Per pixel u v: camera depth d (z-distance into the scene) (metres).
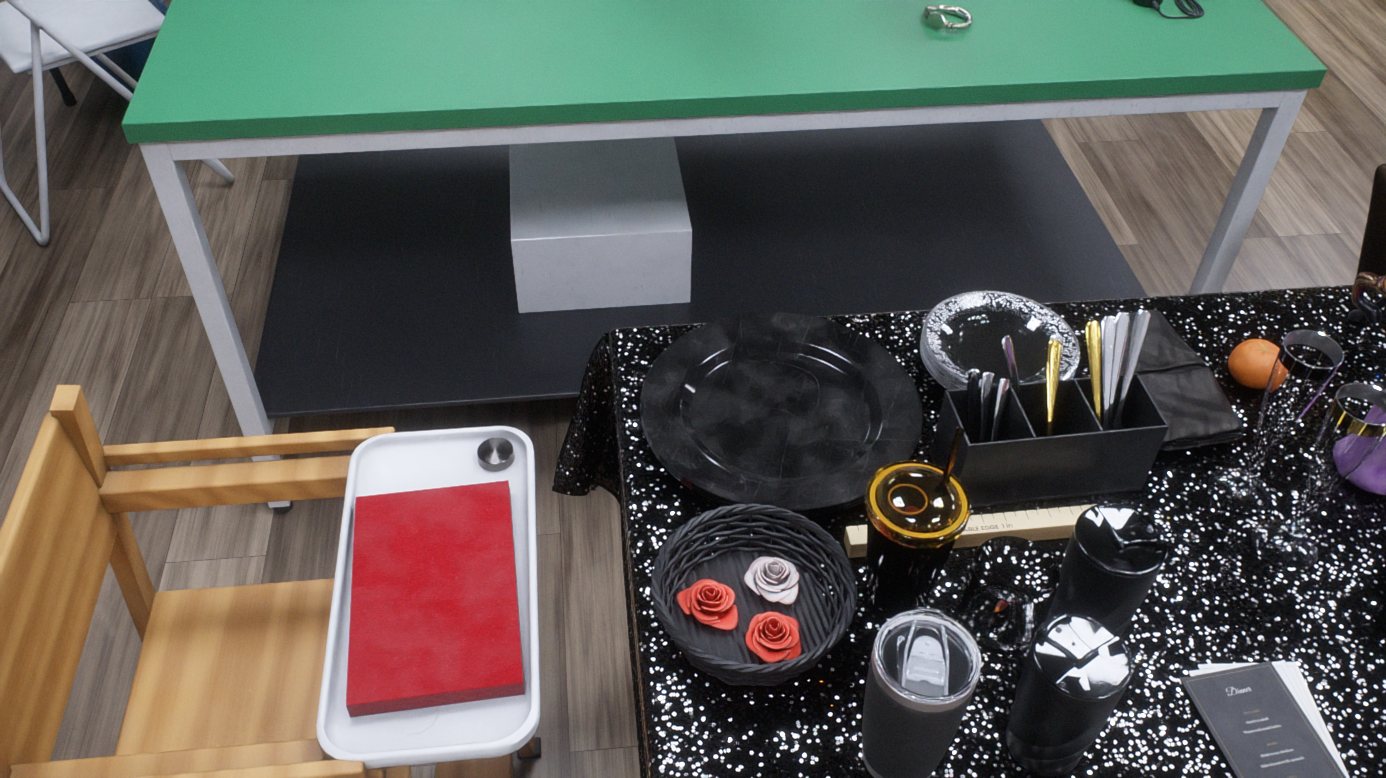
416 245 2.477
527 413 2.458
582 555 2.200
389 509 1.237
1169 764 1.111
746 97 1.729
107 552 1.301
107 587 2.128
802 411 1.409
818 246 2.501
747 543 1.271
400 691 1.085
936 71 1.786
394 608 1.149
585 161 2.393
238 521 2.241
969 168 2.720
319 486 1.317
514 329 2.296
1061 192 2.659
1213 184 3.099
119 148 3.119
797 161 2.727
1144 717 1.146
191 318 2.648
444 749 1.053
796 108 1.752
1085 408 1.303
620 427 1.412
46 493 1.164
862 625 1.216
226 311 1.919
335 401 2.148
